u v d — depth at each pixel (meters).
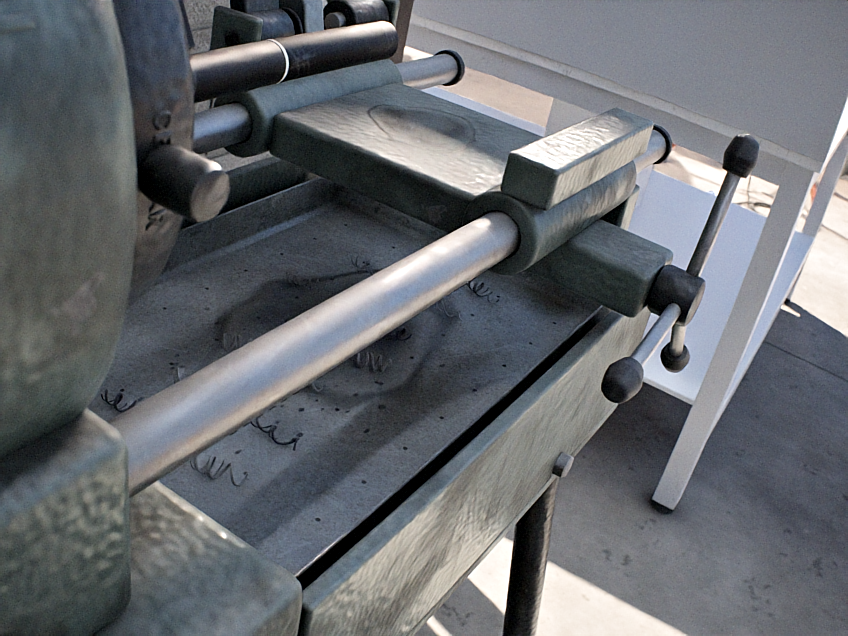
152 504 0.424
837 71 1.266
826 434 2.089
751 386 2.219
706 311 1.995
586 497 1.739
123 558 0.341
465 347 0.767
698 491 1.814
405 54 4.296
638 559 1.610
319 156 0.688
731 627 1.492
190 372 0.665
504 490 0.639
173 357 0.677
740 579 1.603
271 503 0.565
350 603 0.462
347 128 0.700
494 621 1.426
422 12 1.612
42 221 0.237
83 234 0.253
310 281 0.794
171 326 0.711
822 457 2.000
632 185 0.748
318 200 0.932
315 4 0.727
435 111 0.777
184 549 0.404
